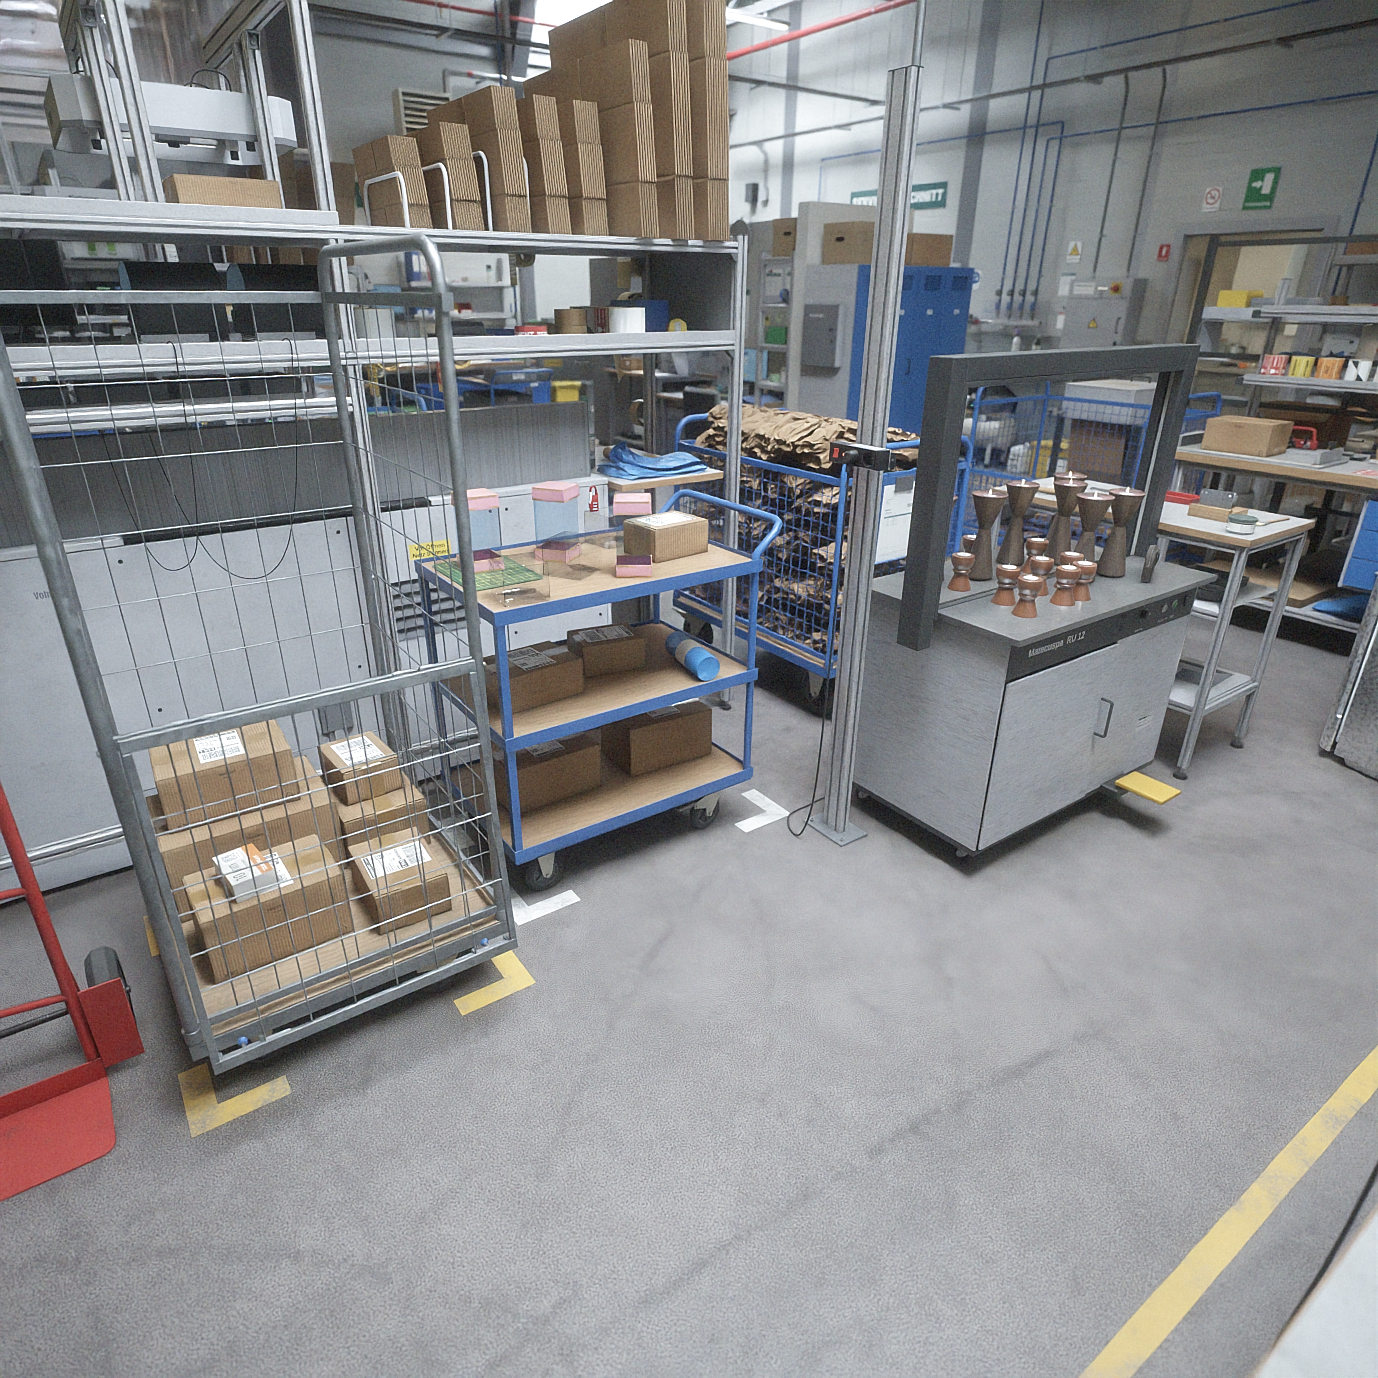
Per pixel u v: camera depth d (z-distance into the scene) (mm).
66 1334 1494
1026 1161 1801
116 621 2428
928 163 9185
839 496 3177
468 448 2891
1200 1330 1508
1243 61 6761
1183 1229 1671
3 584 2253
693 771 2857
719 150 2805
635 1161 1796
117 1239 1644
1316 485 4022
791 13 10181
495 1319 1519
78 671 1465
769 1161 1798
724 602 3552
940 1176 1769
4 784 2407
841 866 2723
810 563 3795
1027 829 2916
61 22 2640
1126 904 2560
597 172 2724
